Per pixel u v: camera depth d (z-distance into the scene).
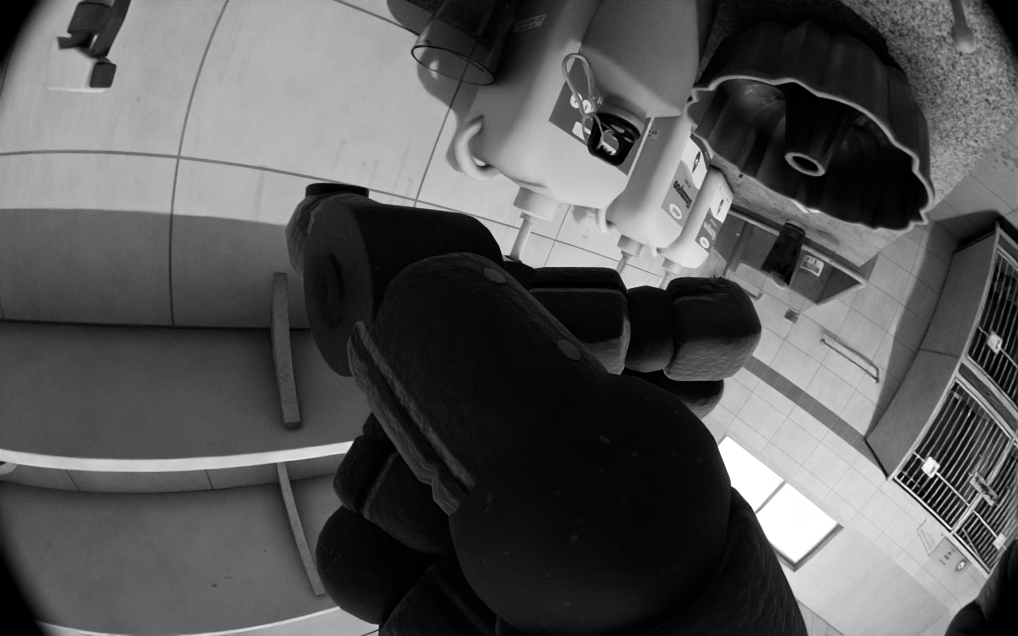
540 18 0.239
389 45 0.277
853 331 1.282
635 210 0.462
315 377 0.326
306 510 0.449
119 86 0.107
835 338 1.369
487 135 0.294
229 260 0.285
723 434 1.868
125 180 0.159
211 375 0.246
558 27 0.225
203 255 0.260
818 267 0.523
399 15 0.260
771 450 1.605
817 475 1.344
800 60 0.116
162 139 0.173
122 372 0.171
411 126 0.350
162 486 0.297
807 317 1.510
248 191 0.267
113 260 0.178
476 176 0.324
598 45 0.168
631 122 0.192
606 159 0.214
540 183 0.308
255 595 0.268
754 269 1.729
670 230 0.524
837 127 0.165
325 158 0.307
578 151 0.295
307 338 0.379
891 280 1.086
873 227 0.205
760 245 1.695
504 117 0.268
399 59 0.293
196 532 0.289
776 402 1.623
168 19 0.107
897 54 0.073
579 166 0.307
